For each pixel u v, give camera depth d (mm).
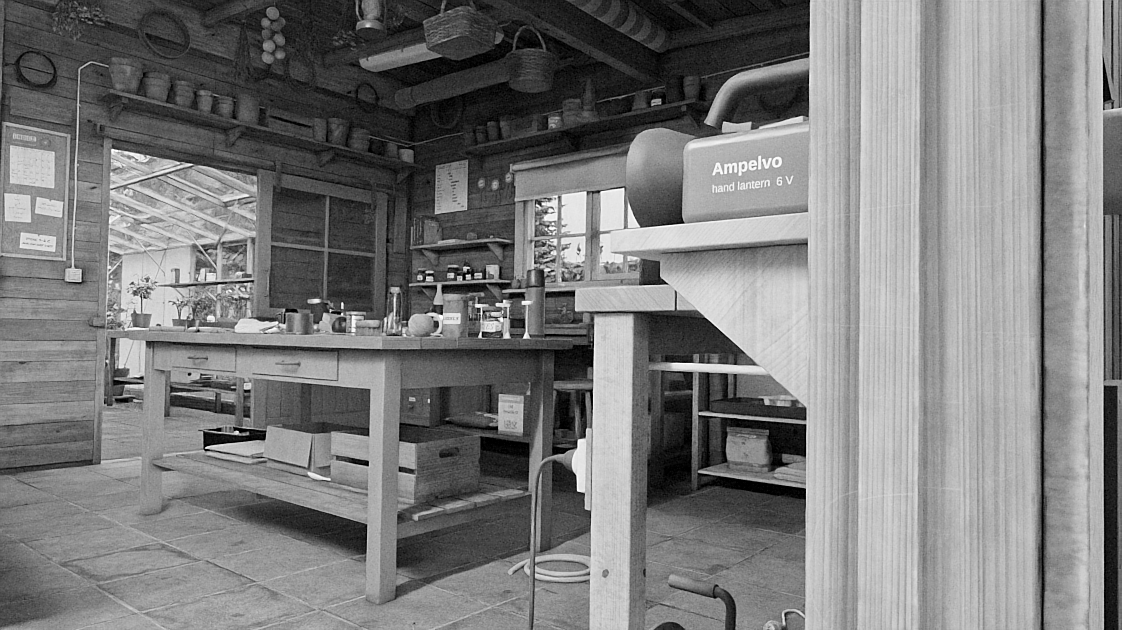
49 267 4270
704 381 4421
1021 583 382
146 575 2449
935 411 410
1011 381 387
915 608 402
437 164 6104
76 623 2041
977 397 397
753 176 598
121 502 3480
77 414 4378
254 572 2499
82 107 4402
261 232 5211
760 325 588
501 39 4558
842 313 443
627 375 1066
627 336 1069
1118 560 689
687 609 2225
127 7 4553
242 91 5166
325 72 5624
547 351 2821
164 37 4721
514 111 5575
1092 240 398
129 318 8878
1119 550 699
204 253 7465
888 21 420
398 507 2438
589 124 4870
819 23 458
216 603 2210
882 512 414
